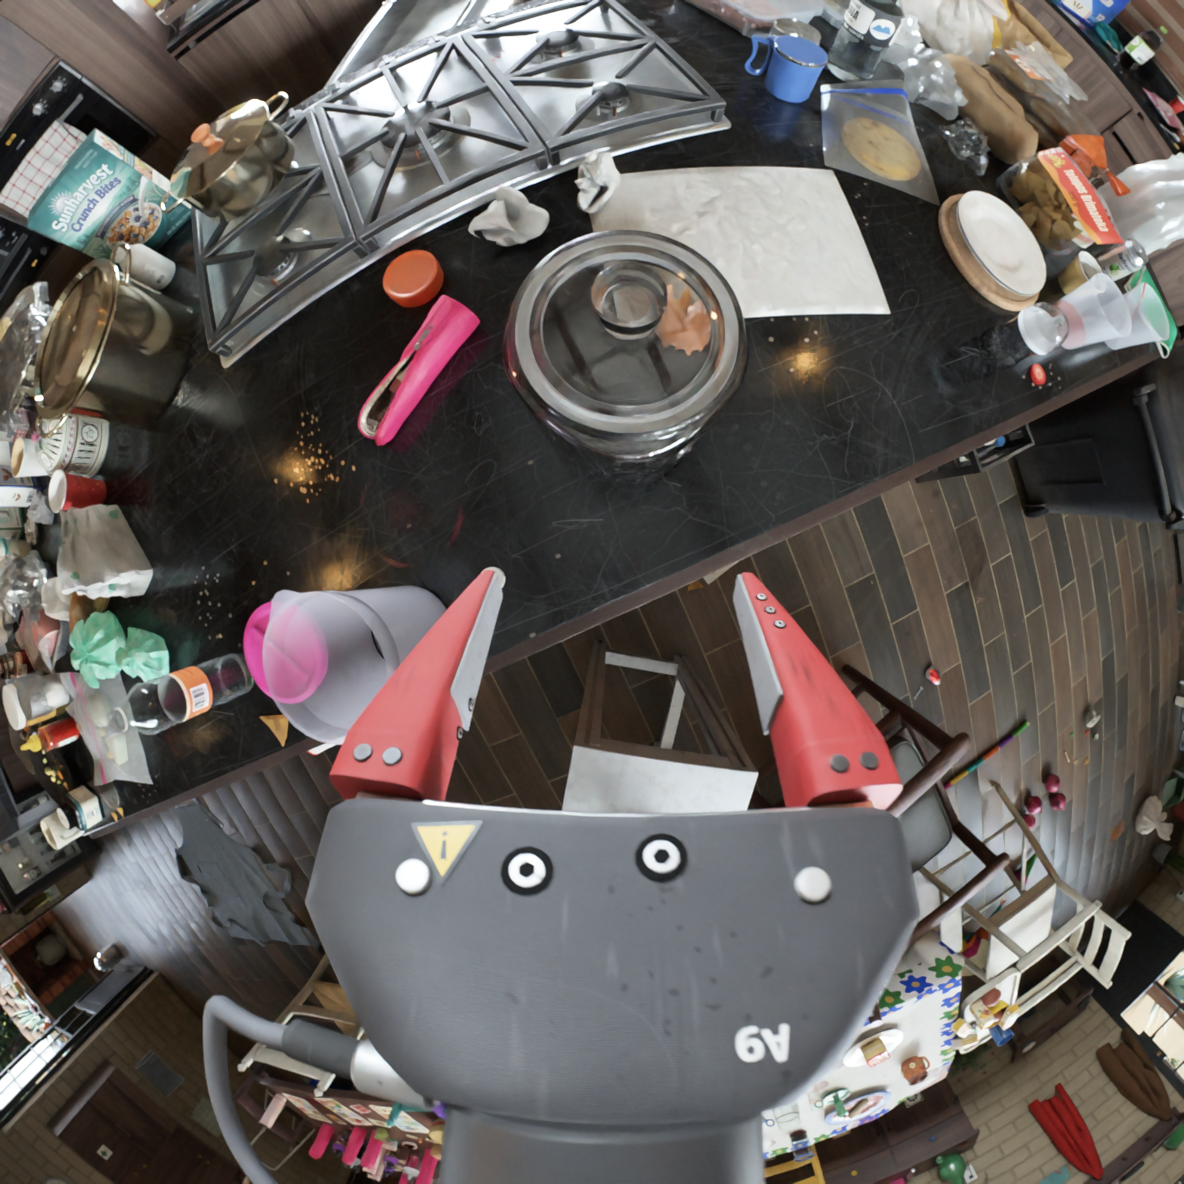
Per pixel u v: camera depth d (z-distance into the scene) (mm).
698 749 1555
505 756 1584
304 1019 1666
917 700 1507
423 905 60
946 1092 1279
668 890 62
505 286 538
